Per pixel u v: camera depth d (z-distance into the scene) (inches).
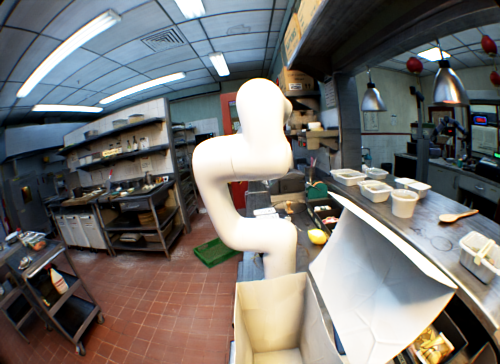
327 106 50.82
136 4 40.63
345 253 7.84
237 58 124.72
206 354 37.13
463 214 15.02
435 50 62.34
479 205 43.32
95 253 88.09
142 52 82.73
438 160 67.72
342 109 43.09
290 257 15.45
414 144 92.95
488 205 36.47
